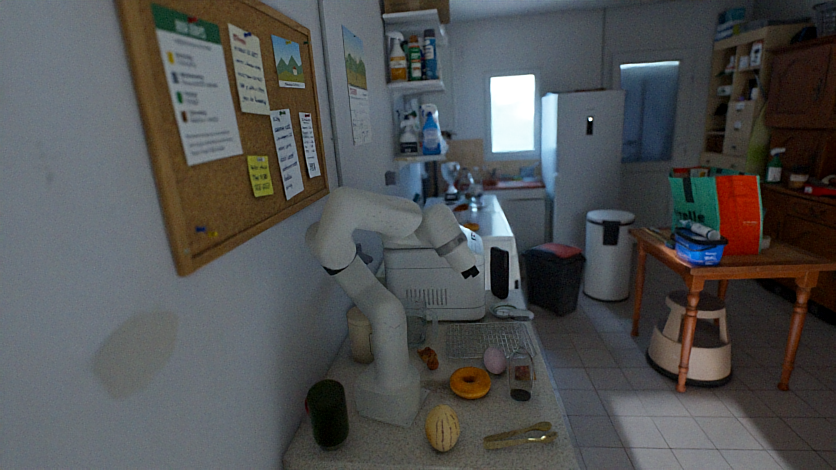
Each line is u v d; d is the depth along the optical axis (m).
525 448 0.778
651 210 4.265
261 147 0.755
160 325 0.497
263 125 0.765
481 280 1.243
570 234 3.744
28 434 0.339
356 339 1.086
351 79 1.432
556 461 0.742
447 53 3.523
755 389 2.040
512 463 0.746
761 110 3.221
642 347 2.490
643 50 3.862
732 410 1.914
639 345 2.513
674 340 2.144
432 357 1.095
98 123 0.421
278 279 0.826
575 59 3.963
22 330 0.339
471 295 1.246
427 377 1.022
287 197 0.851
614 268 3.030
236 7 0.680
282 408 0.817
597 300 3.148
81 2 0.404
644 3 3.741
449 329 1.250
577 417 1.960
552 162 3.703
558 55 3.972
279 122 0.831
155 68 0.492
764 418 1.847
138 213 0.471
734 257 1.916
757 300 2.949
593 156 3.531
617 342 2.567
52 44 0.373
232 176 0.655
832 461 1.594
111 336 0.426
